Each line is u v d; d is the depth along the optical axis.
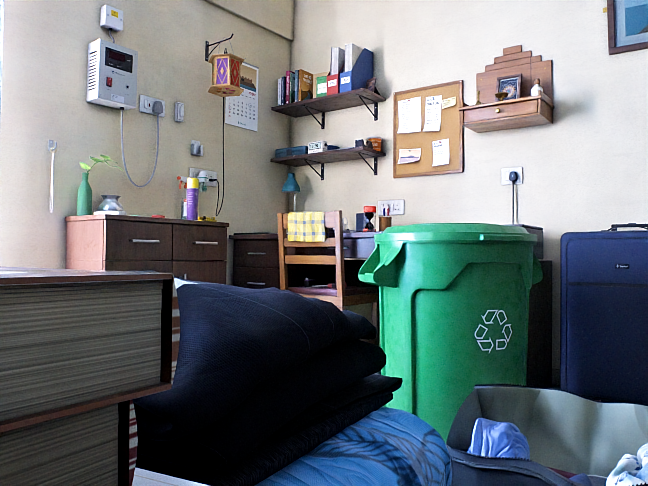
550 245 2.732
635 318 2.175
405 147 3.237
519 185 2.835
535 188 2.785
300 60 3.761
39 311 0.157
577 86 2.672
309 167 3.685
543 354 2.547
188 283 0.389
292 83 3.544
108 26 2.659
